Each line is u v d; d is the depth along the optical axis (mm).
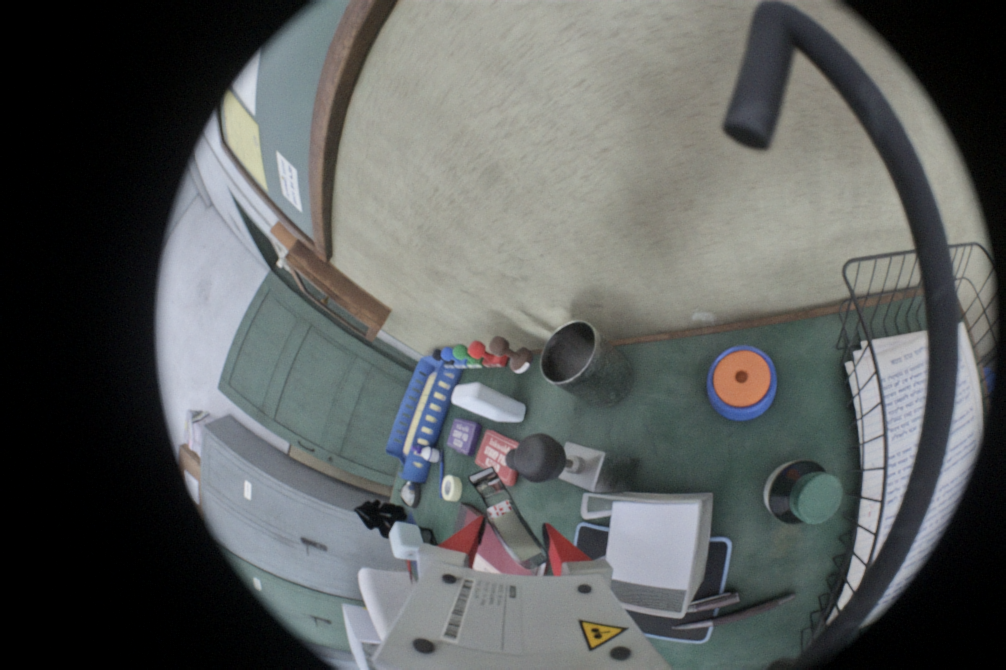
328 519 576
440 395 613
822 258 150
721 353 231
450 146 156
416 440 476
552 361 307
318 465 882
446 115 129
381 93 96
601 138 139
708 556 133
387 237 280
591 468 191
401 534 272
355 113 105
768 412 184
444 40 67
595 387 265
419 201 216
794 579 63
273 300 730
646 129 125
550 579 65
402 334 723
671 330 330
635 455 250
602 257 246
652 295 277
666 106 106
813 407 152
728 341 255
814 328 186
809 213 125
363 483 1147
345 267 395
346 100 84
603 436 289
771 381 180
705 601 95
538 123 135
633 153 144
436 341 661
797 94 56
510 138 149
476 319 450
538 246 252
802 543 84
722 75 73
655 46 70
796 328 202
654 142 132
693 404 244
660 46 69
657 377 291
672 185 158
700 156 130
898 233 71
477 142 153
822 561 56
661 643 78
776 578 76
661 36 62
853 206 93
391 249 305
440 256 300
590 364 244
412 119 128
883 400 57
